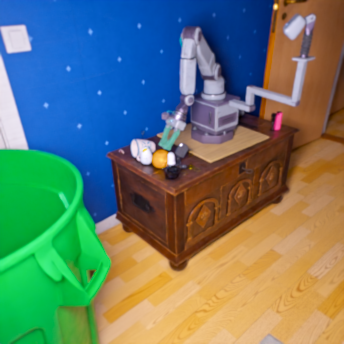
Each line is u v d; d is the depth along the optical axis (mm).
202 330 1410
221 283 1615
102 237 1927
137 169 1572
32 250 725
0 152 1138
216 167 1561
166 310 1496
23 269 739
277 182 2037
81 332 1048
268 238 1879
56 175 1116
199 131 1789
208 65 1527
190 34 1331
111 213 1976
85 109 1619
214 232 1749
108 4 1515
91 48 1532
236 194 1761
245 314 1470
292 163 2612
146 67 1766
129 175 1669
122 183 1757
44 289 808
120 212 1896
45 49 1406
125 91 1733
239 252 1790
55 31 1408
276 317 1456
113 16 1549
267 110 2399
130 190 1718
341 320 1445
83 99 1594
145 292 1583
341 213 2060
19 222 1257
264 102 2365
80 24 1464
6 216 1239
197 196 1538
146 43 1715
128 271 1698
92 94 1615
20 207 1225
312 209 2100
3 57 1319
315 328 1414
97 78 1603
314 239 1866
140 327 1430
